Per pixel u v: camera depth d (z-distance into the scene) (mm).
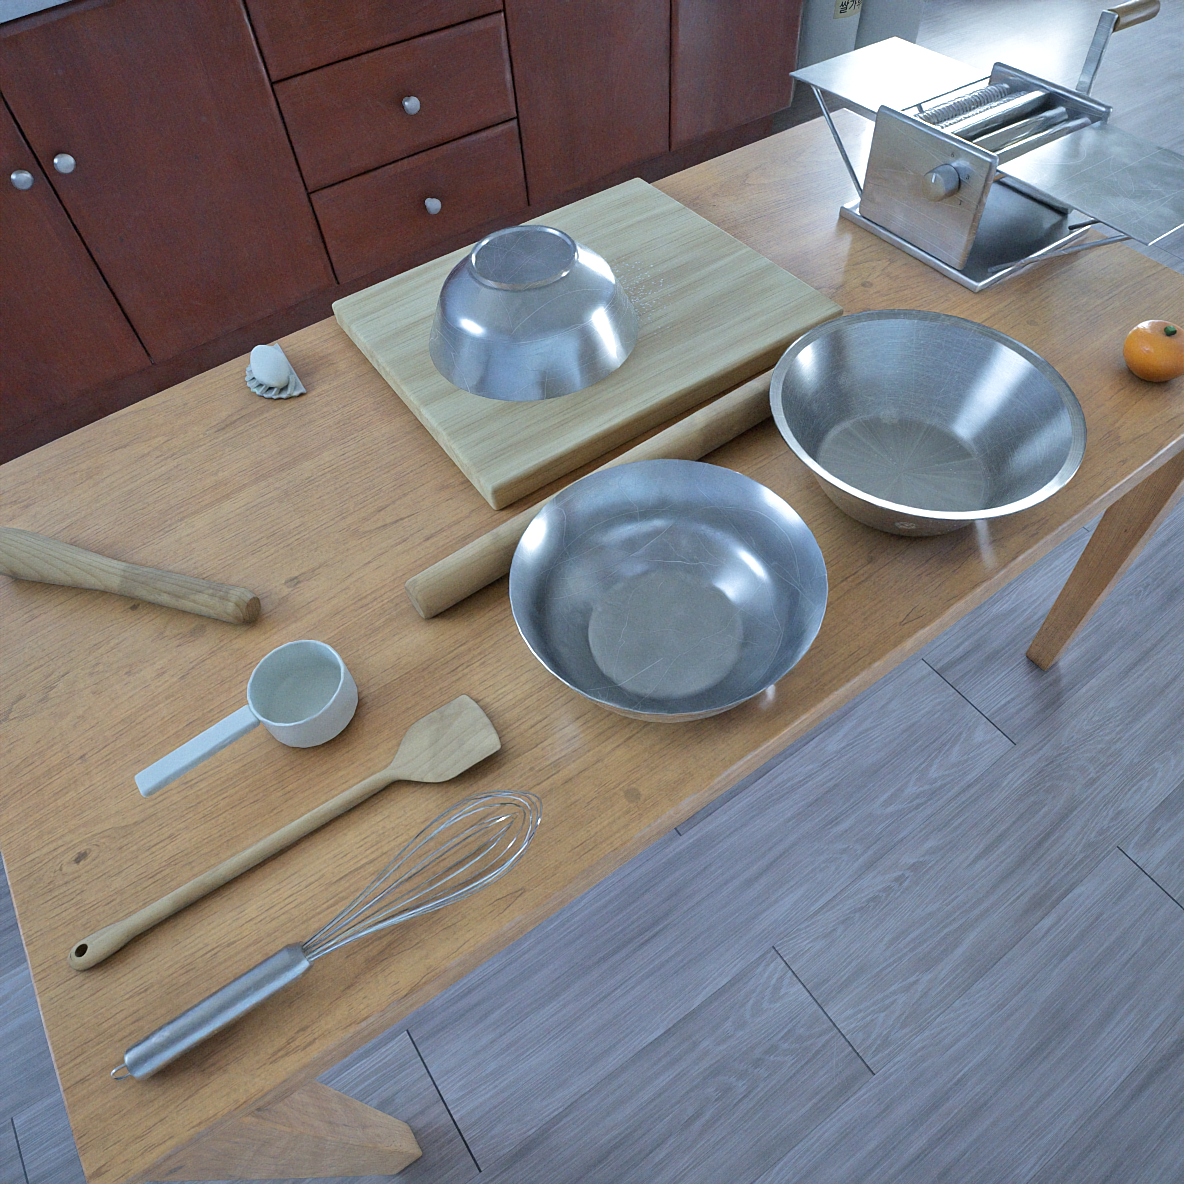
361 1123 737
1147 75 2507
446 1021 1012
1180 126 2290
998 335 670
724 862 1112
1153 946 1006
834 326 689
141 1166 419
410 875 509
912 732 1208
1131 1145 880
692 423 686
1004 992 990
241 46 1368
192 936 493
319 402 787
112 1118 434
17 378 1510
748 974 1025
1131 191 718
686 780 537
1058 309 809
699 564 627
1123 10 773
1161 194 713
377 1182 910
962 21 2820
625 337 750
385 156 1649
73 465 757
